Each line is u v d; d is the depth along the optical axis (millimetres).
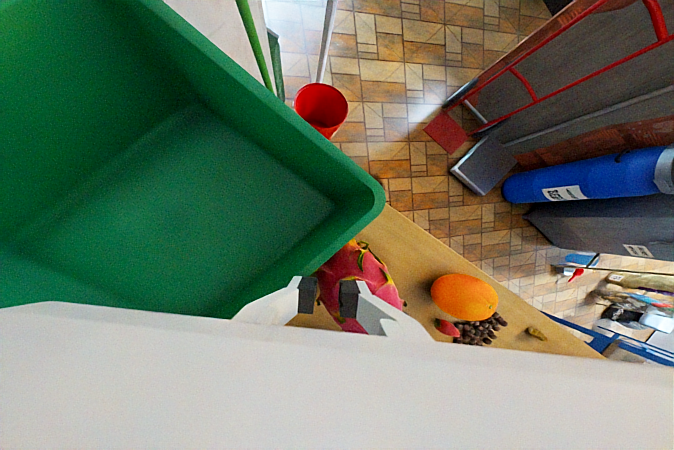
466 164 1095
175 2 267
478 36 1072
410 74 1021
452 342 225
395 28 967
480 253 1327
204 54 72
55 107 84
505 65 850
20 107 77
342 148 1004
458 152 1162
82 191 123
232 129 136
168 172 133
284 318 63
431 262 200
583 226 1106
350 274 111
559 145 1037
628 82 709
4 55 65
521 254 1416
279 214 154
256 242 154
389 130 1044
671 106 707
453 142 1135
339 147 999
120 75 91
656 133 795
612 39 643
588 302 1693
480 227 1291
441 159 1143
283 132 93
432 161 1132
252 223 151
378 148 1047
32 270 123
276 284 100
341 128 986
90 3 69
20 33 64
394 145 1064
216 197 142
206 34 328
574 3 620
